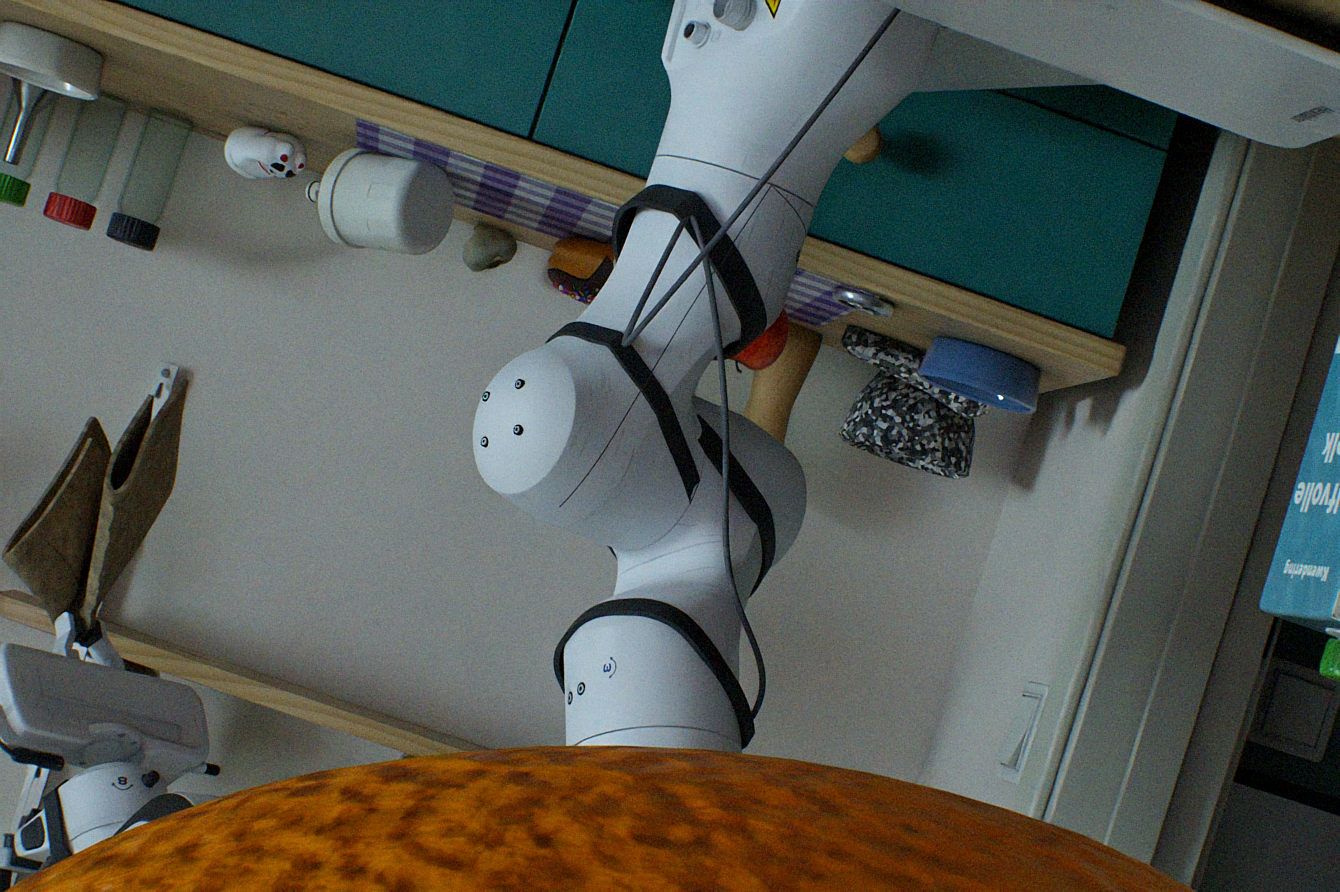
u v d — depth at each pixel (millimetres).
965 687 2722
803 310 2576
